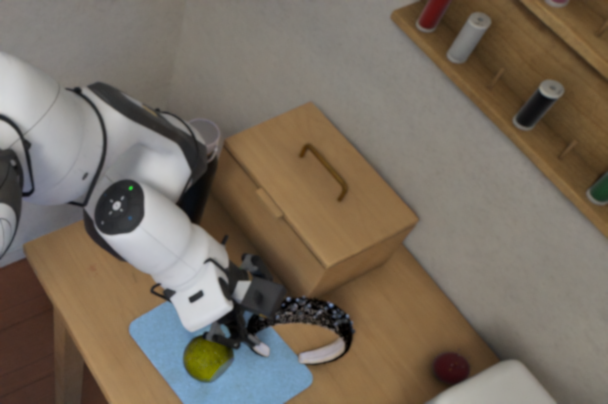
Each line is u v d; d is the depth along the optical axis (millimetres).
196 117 1614
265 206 1036
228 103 1469
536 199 908
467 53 865
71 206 1909
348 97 1141
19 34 1325
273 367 1051
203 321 821
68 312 1091
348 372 1052
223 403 1026
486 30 859
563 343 963
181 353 1060
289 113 1101
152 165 809
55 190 636
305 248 1016
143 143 733
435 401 743
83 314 1090
